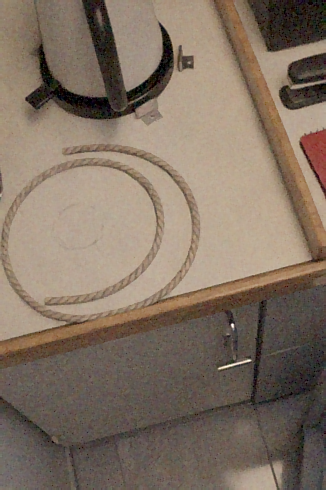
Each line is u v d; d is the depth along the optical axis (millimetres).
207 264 799
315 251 768
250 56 864
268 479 1389
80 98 887
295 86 854
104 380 1029
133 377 1050
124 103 806
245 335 1002
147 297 787
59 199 854
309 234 776
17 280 804
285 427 1432
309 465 1262
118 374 1019
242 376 1202
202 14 968
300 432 1424
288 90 886
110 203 845
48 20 793
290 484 1380
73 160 867
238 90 904
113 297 790
